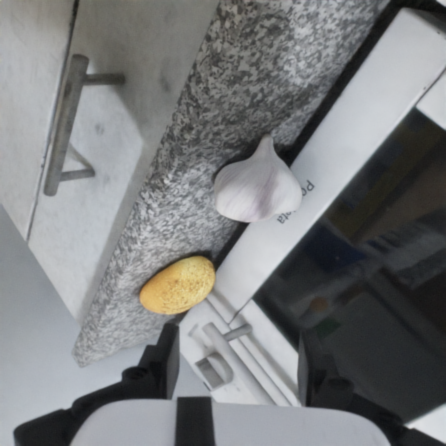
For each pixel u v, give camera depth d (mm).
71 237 524
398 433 177
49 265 590
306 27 279
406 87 300
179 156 316
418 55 290
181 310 459
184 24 314
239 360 431
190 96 292
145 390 187
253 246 437
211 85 278
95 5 381
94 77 361
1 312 641
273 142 368
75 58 340
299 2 259
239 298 469
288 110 343
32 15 461
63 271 563
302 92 334
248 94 300
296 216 391
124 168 411
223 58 266
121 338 535
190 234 418
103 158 432
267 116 333
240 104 304
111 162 424
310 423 158
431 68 287
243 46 262
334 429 156
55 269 580
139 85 366
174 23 321
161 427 154
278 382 459
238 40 257
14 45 506
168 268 436
